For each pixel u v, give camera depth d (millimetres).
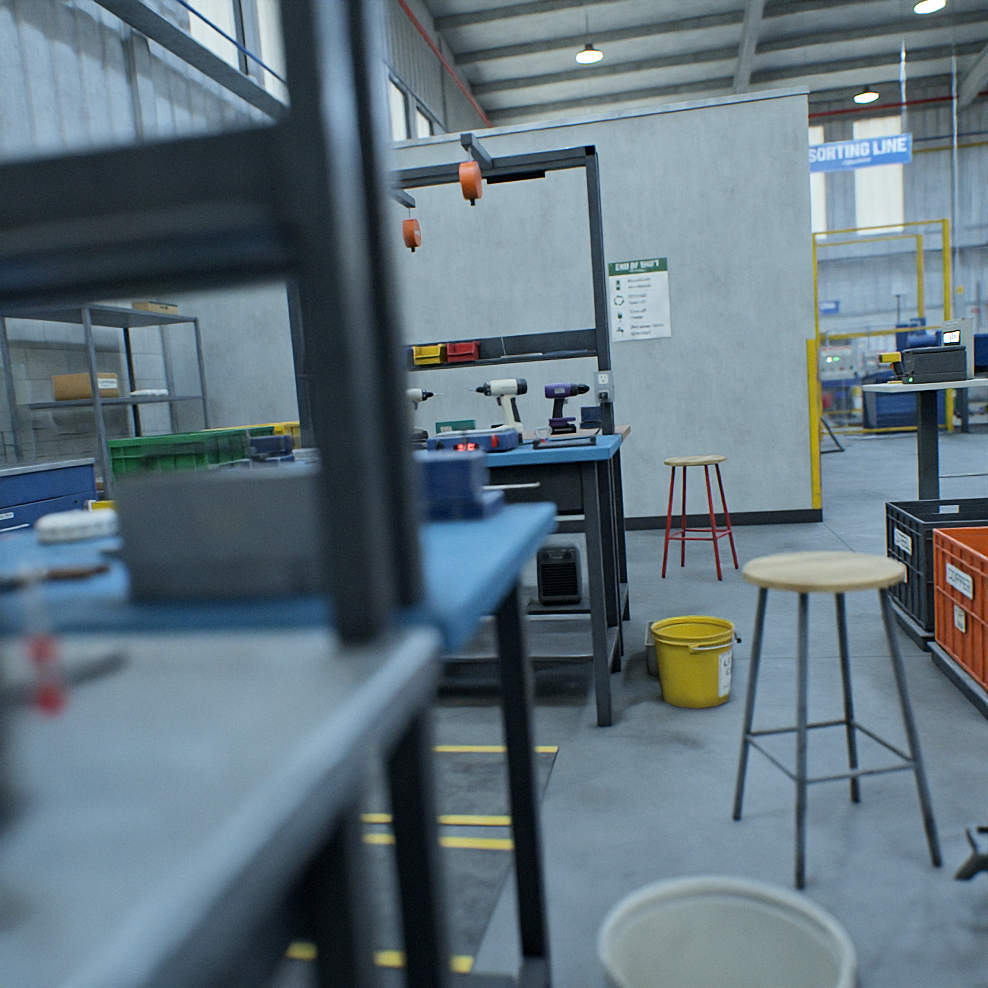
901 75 20697
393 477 768
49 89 6034
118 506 910
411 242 3839
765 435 6417
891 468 9402
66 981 297
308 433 3579
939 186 21591
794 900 1235
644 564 5398
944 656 3094
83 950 314
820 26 18010
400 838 853
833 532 5979
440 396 6839
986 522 3286
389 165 757
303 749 484
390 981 1378
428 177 3370
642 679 3305
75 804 436
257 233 599
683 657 2944
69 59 6257
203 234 595
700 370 6447
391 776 847
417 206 6691
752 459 6455
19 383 5611
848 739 2212
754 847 2071
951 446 11294
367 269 749
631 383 6552
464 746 2785
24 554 1328
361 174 740
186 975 343
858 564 1978
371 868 685
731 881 1291
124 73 6942
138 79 6990
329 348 649
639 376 6535
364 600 669
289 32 626
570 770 2564
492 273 6646
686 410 6501
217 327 7116
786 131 6141
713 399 6455
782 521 6465
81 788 455
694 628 3177
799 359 6309
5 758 350
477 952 1758
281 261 763
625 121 6334
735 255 6305
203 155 676
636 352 6518
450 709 3141
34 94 5886
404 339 774
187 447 916
